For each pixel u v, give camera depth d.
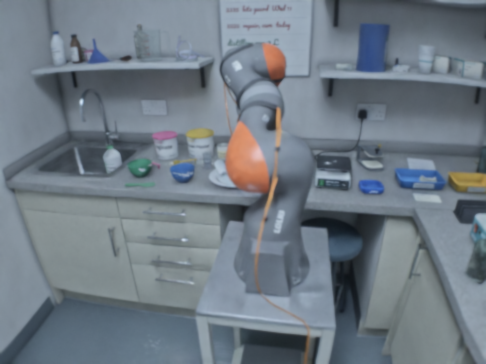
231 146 0.865
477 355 0.687
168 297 1.763
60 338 1.737
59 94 1.948
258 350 1.429
